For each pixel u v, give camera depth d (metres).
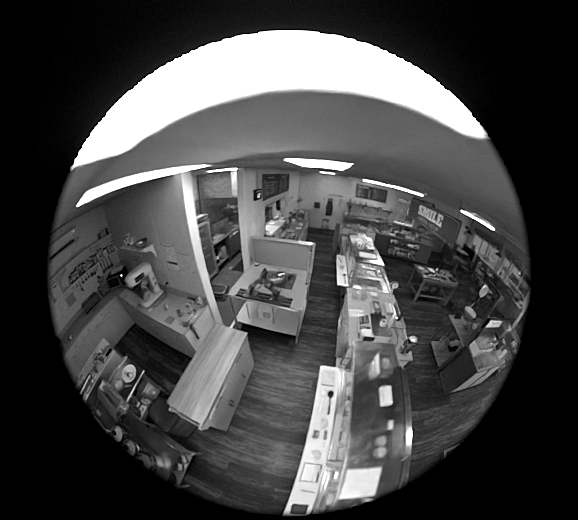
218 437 1.363
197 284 2.133
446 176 0.387
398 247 5.476
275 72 0.082
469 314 1.736
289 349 2.727
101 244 2.023
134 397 1.172
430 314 3.287
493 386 1.005
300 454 1.265
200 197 4.118
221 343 1.763
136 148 0.212
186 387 1.235
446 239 1.232
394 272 4.937
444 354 2.156
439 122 0.095
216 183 3.814
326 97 0.142
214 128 0.269
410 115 0.120
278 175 4.069
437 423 1.156
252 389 2.078
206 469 0.882
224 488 0.679
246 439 1.411
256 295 2.487
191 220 1.656
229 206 5.388
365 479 0.404
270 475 0.975
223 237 4.428
